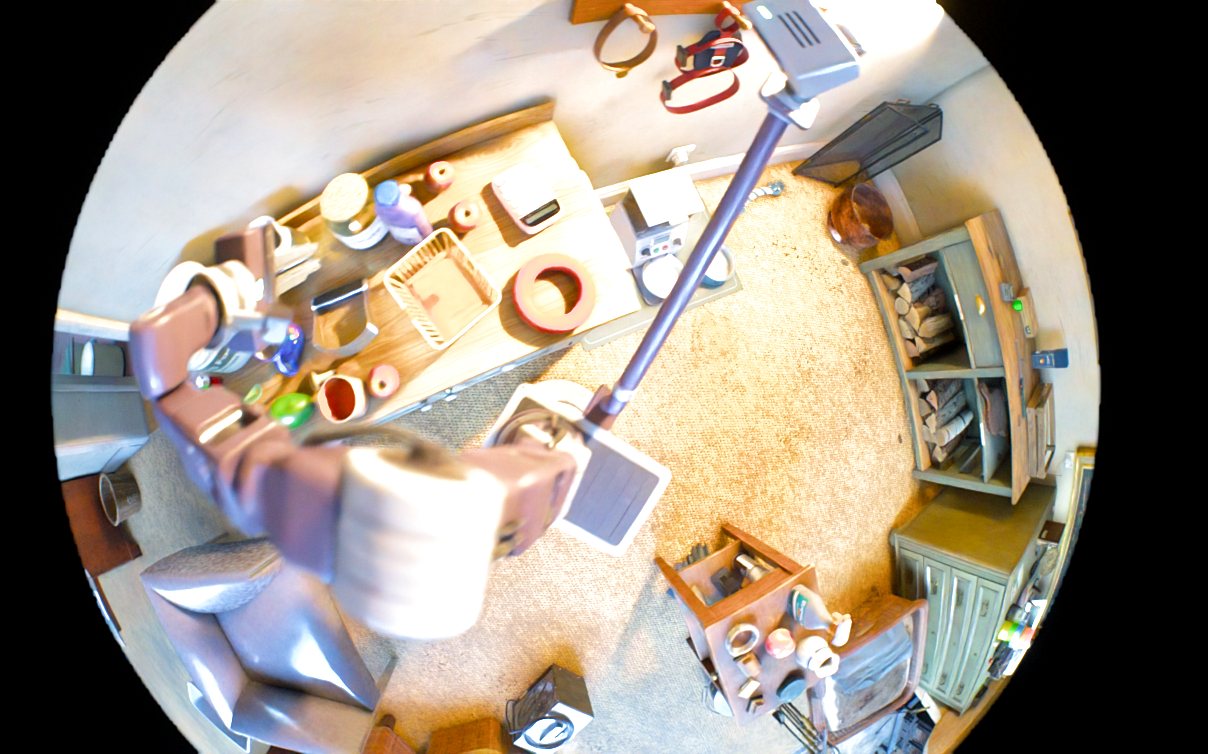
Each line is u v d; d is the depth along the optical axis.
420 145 0.801
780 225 1.757
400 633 0.154
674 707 1.696
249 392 0.737
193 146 0.388
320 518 0.161
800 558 1.759
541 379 1.645
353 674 1.158
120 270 0.459
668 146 1.301
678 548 1.696
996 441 1.278
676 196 1.321
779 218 1.757
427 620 0.159
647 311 1.683
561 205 0.829
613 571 1.668
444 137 0.778
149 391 0.204
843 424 1.783
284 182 0.661
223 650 0.961
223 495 0.168
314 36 0.360
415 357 0.821
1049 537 0.789
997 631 0.866
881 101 1.180
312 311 0.798
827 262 1.782
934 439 1.665
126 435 1.206
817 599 0.983
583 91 0.830
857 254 1.805
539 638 1.635
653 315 1.686
